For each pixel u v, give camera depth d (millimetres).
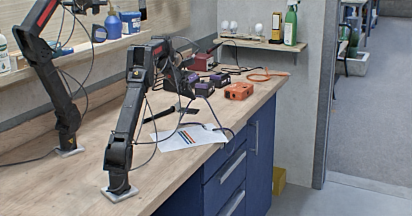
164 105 2055
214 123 1845
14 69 1459
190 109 1978
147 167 1483
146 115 1935
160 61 1661
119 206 1263
